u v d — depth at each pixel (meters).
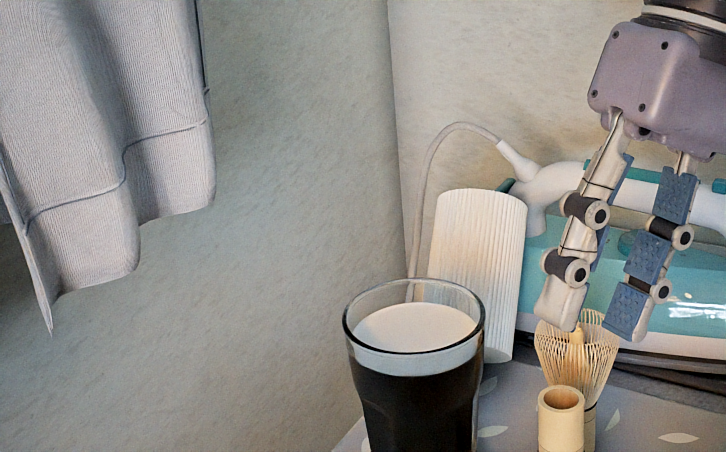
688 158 0.565
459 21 1.011
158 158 0.656
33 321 0.707
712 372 0.820
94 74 0.597
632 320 0.574
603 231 0.538
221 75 0.837
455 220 0.823
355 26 1.000
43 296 0.581
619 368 0.842
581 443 0.640
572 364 0.710
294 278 0.982
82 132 0.574
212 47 0.822
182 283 0.839
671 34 0.512
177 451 0.871
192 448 0.888
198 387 0.881
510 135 1.037
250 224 0.906
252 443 0.967
